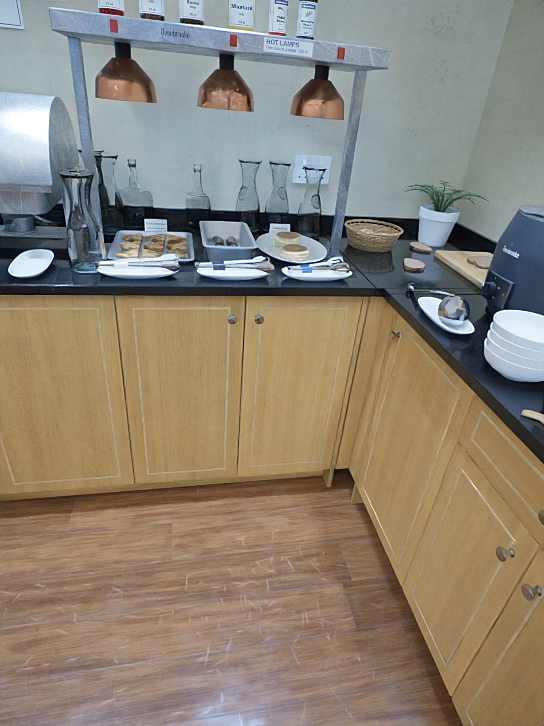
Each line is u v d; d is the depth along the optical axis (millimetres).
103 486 1655
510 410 883
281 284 1363
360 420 1710
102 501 1727
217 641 1326
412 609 1343
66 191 1315
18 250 1425
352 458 1804
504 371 950
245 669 1268
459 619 1109
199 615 1386
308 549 1621
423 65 1778
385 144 1906
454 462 1112
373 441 1586
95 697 1181
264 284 1351
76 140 1690
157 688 1210
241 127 1771
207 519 1696
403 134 1899
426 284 1473
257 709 1188
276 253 1600
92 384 1427
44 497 1720
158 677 1233
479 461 1017
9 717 1129
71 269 1324
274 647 1325
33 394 1406
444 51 1766
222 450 1672
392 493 1454
